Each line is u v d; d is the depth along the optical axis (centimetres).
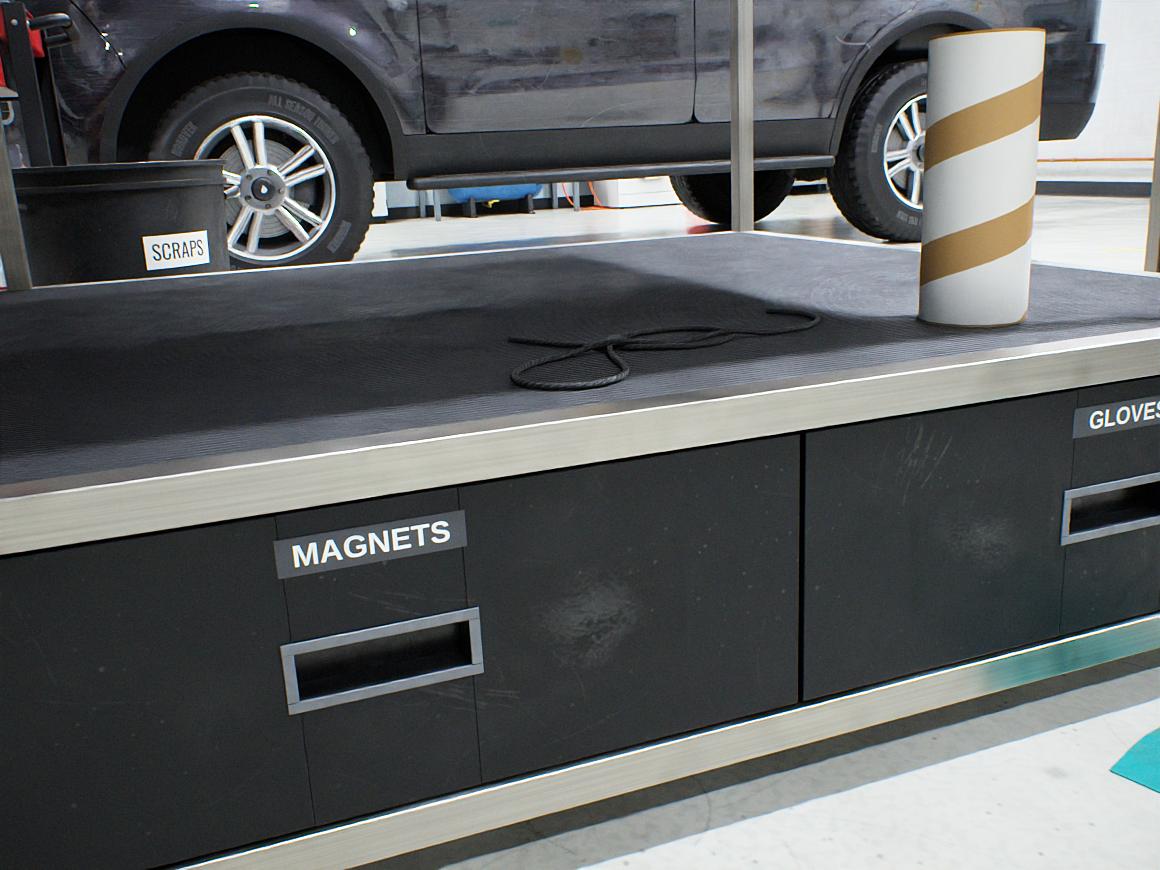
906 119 458.0
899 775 80.7
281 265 375.6
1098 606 83.7
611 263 147.5
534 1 384.0
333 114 370.7
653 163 422.2
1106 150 709.1
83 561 55.2
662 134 417.1
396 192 844.3
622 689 69.2
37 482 55.2
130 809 59.1
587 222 712.0
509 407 66.7
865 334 85.4
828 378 70.4
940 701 79.2
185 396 74.4
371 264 162.3
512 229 680.3
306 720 61.7
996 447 76.0
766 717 73.7
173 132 352.8
